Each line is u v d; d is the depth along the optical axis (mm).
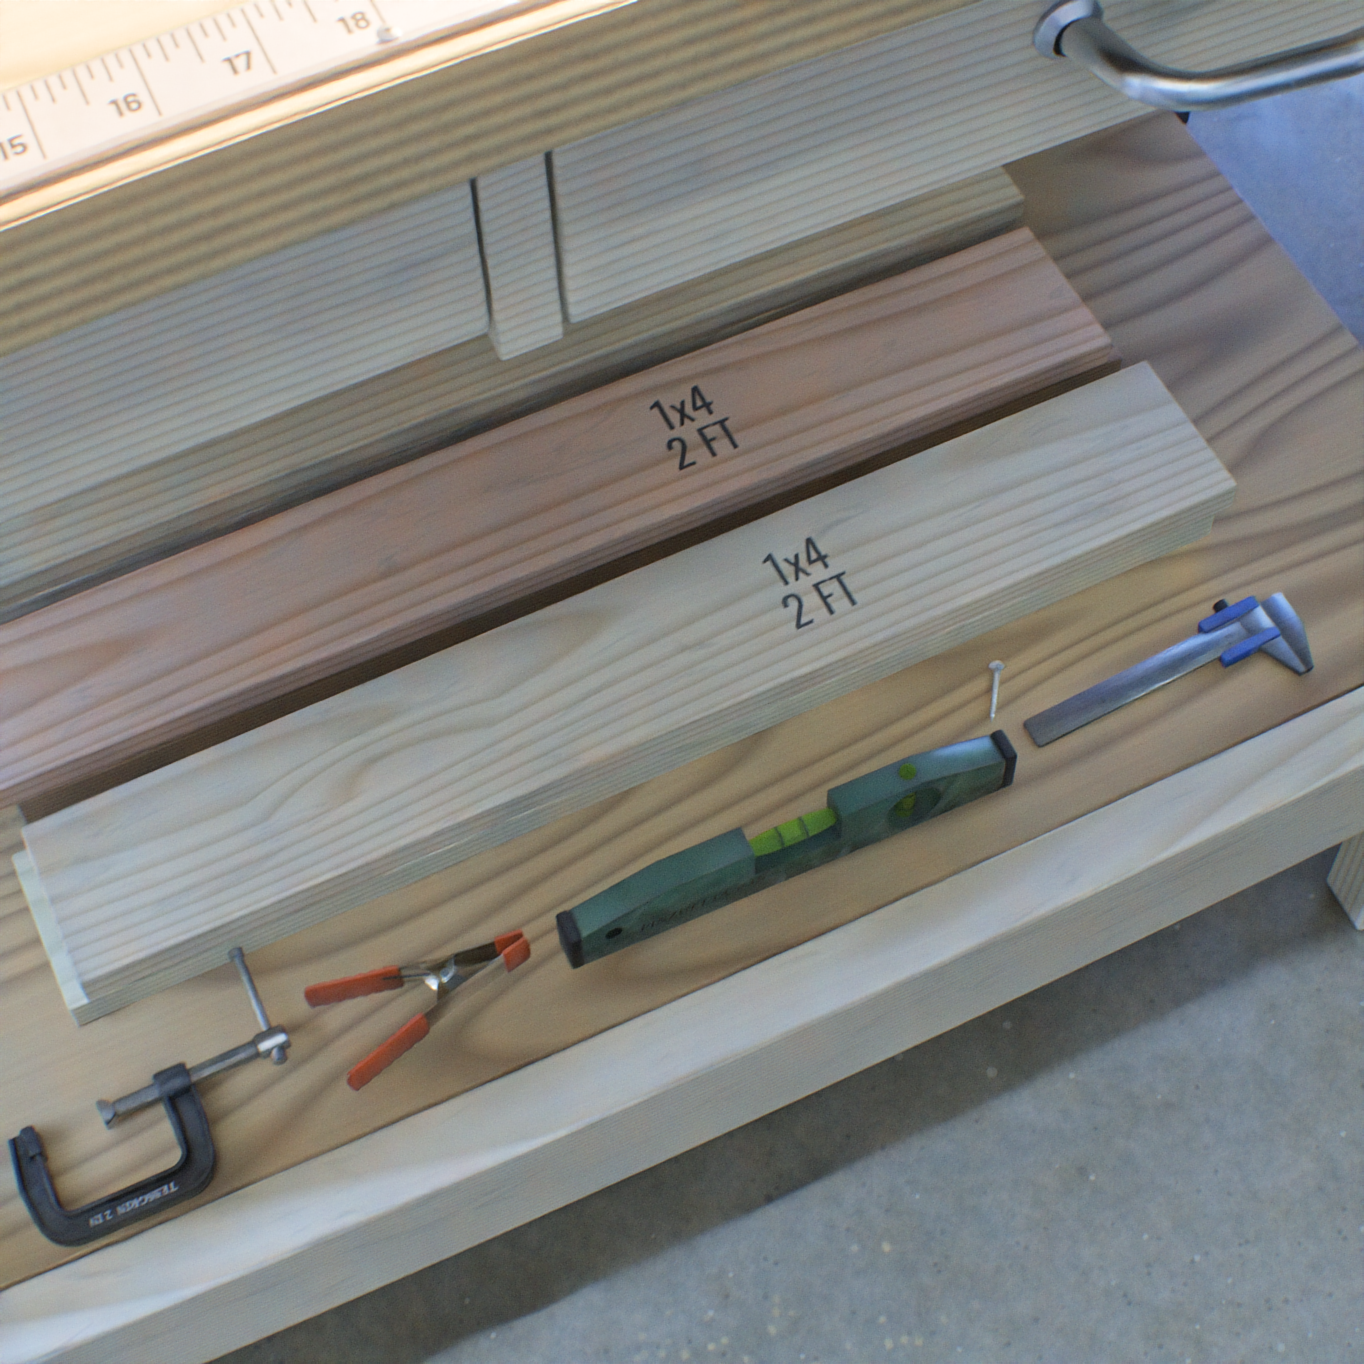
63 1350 1023
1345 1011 1352
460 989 1093
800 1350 1259
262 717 1179
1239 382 1285
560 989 1109
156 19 508
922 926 1122
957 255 1285
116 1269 1041
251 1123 1077
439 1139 1072
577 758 1129
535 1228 1298
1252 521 1238
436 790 1122
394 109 503
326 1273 1082
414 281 595
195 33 500
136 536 1206
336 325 595
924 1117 1326
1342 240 1654
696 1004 1104
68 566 1200
